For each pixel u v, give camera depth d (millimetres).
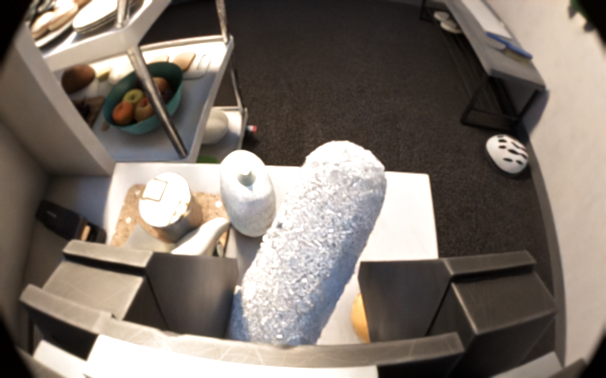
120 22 326
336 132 1326
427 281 63
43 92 206
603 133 686
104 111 633
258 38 1675
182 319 68
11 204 269
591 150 775
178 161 653
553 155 1058
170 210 284
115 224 332
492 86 1538
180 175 366
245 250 322
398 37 1709
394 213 343
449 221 1131
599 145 719
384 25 1775
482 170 1246
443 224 1125
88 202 346
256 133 1322
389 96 1440
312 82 1477
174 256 66
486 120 1396
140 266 51
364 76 1507
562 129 973
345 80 1488
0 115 220
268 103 1407
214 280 101
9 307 233
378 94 1445
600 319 592
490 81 1560
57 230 274
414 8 1944
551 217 1059
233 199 274
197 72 814
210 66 835
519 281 50
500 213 1144
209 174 366
